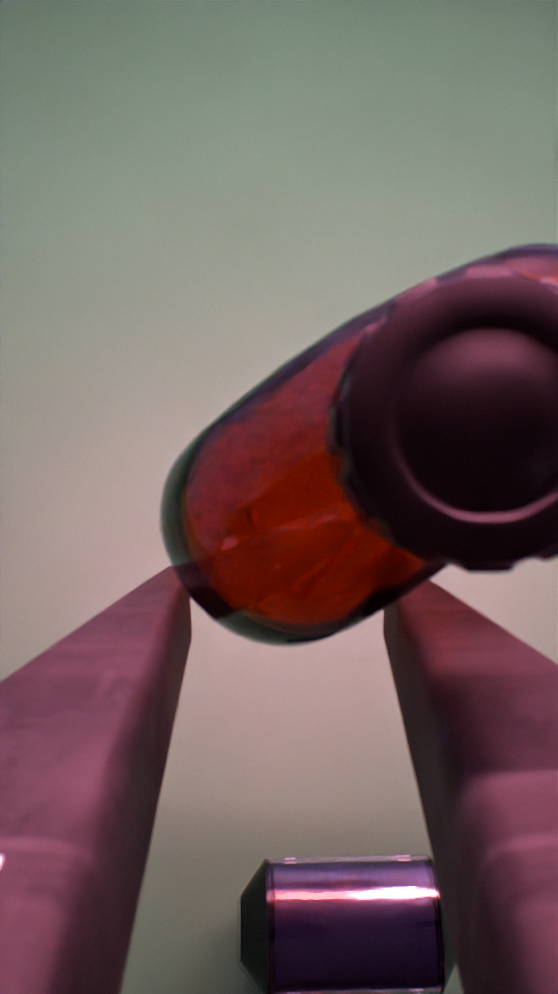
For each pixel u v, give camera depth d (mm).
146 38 735
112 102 689
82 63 712
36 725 104
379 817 425
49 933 74
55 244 607
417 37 760
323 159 670
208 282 597
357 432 85
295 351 571
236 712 447
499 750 98
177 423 536
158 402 543
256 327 580
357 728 447
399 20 772
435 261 622
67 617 467
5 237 607
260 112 694
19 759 97
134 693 113
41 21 737
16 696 112
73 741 101
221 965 388
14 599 471
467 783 94
